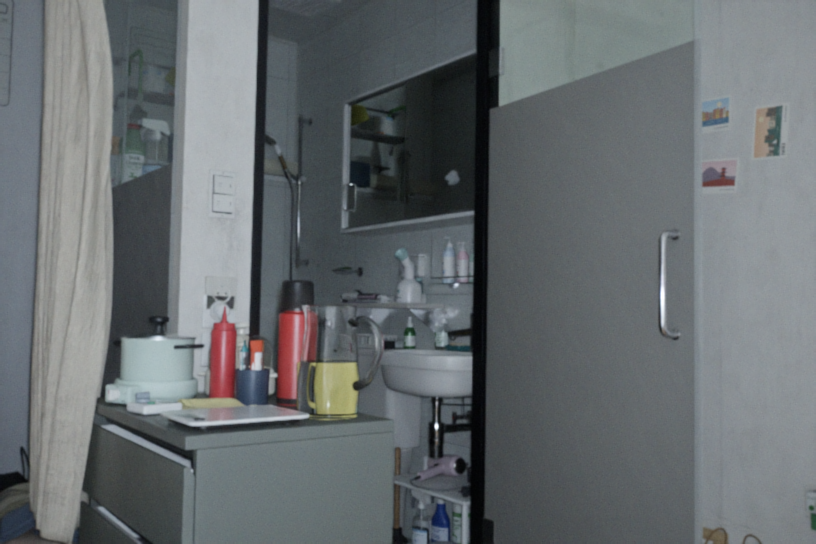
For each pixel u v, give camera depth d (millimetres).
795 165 2063
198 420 1268
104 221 1721
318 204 4094
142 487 1372
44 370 1717
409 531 3331
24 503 1964
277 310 4241
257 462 1287
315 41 4201
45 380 1713
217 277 1951
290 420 1355
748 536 1957
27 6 2900
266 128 4236
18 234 2858
